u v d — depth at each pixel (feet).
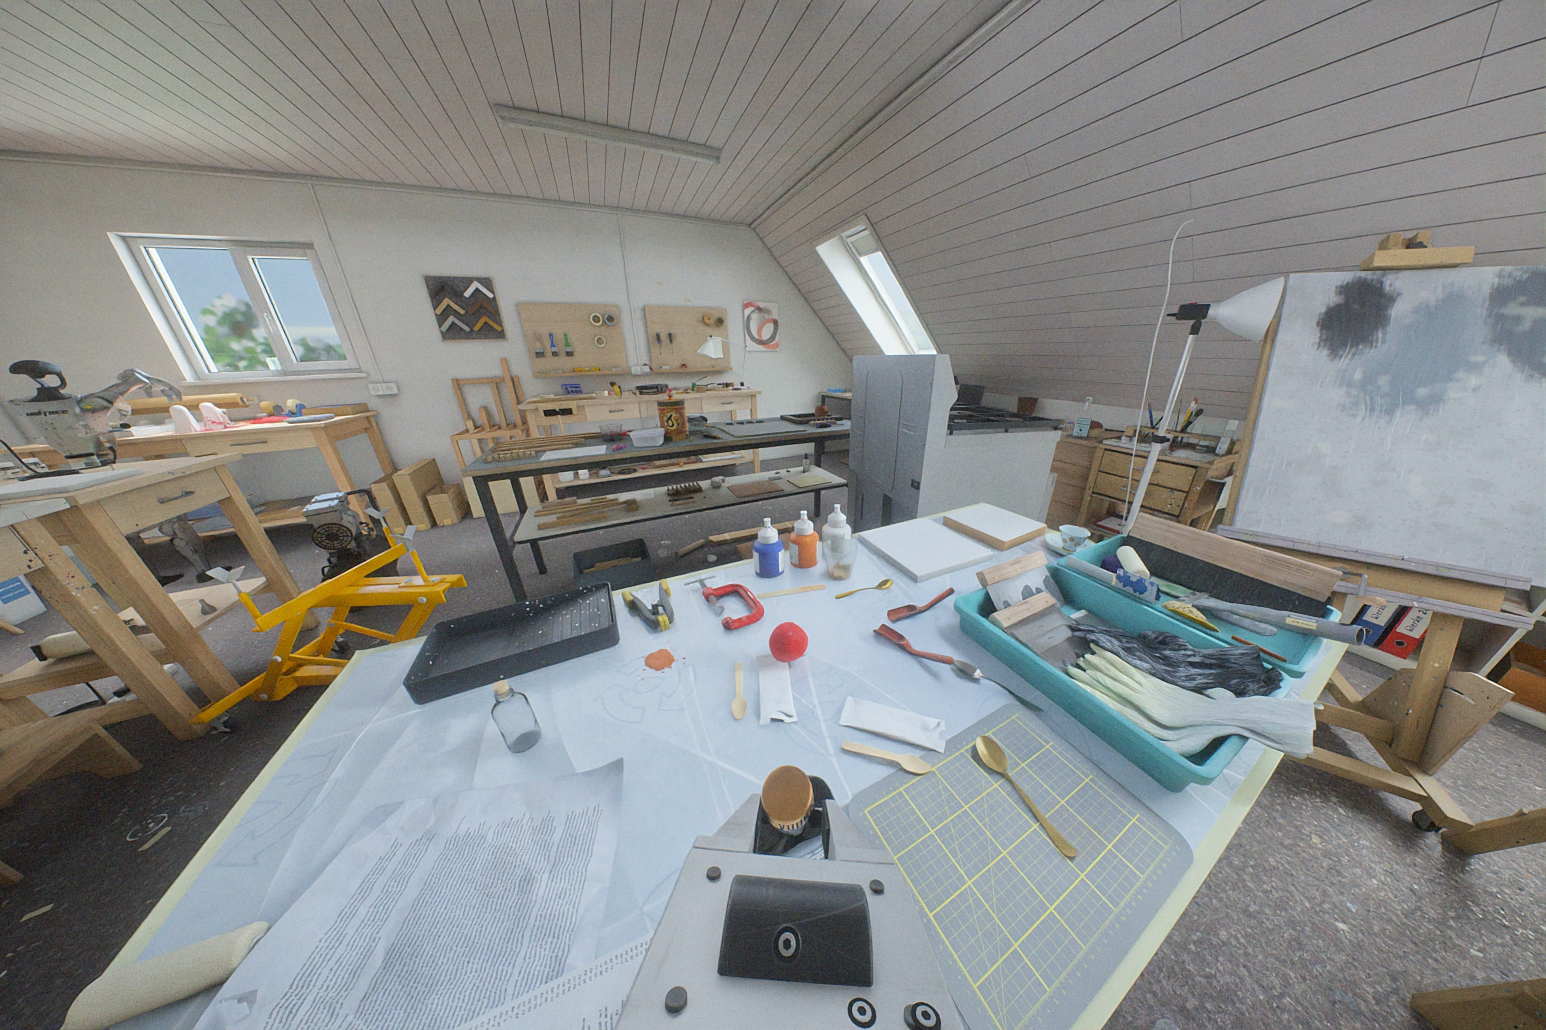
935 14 4.474
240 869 1.097
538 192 9.289
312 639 5.475
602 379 11.891
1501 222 3.186
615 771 1.406
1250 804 1.269
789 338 14.221
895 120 6.429
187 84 4.939
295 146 6.637
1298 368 3.716
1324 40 3.110
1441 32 2.705
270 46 4.472
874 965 0.375
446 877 1.108
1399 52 2.903
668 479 13.128
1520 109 2.716
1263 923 2.567
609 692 1.805
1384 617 4.818
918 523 3.510
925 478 4.746
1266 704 1.391
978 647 2.085
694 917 0.416
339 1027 0.822
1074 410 9.165
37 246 6.357
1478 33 2.602
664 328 12.105
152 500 3.888
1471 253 3.062
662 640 2.154
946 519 3.584
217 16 3.991
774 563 2.721
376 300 8.910
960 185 6.653
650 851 1.198
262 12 4.008
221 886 1.055
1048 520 8.041
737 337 13.349
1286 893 2.715
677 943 0.381
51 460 6.075
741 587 2.550
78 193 6.384
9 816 3.085
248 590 4.992
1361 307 3.494
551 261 10.259
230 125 5.885
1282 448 3.757
